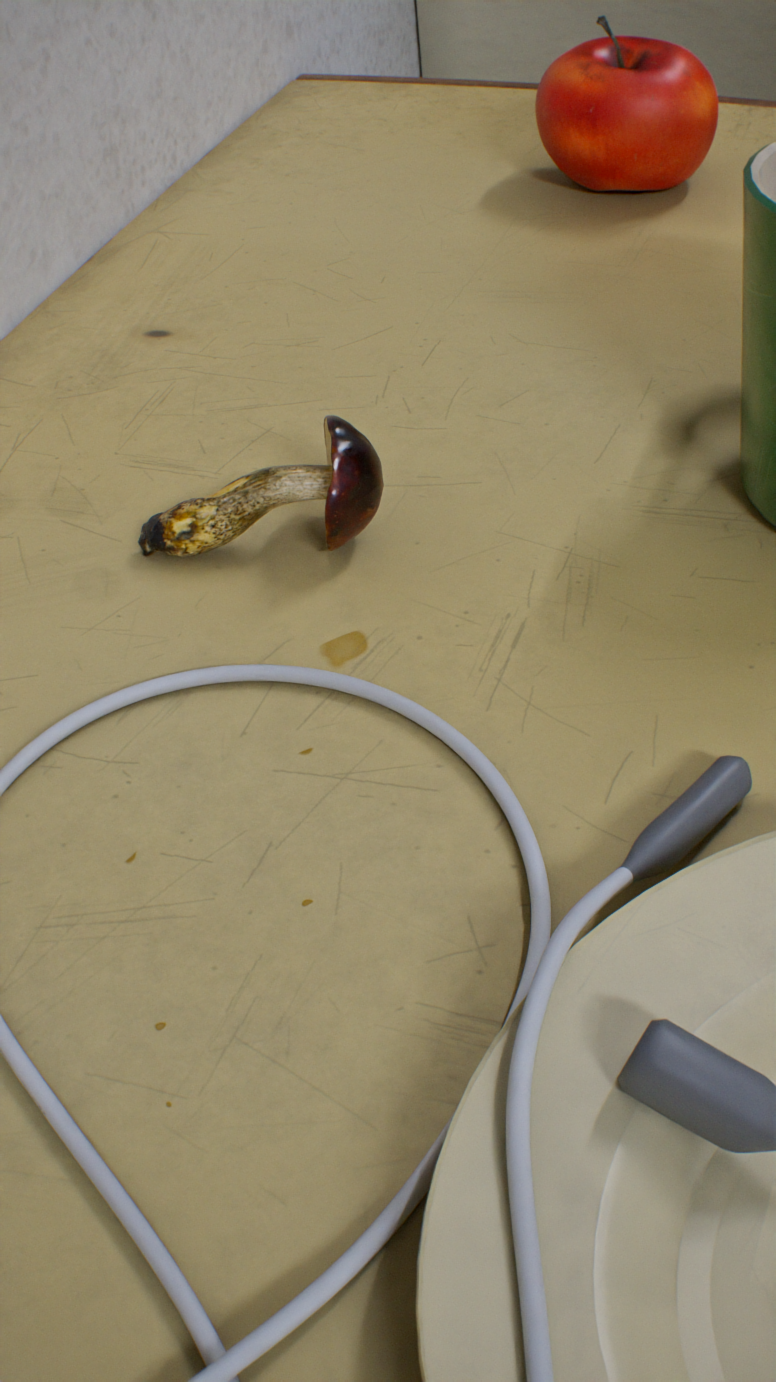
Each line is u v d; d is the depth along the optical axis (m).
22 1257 0.277
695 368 0.497
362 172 0.642
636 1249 0.257
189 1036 0.314
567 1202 0.260
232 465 0.474
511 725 0.377
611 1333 0.242
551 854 0.344
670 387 0.489
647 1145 0.270
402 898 0.338
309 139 0.676
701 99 0.571
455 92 0.709
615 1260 0.253
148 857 0.353
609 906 0.331
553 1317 0.244
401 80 0.728
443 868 0.344
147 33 0.613
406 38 0.881
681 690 0.381
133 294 0.571
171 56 0.634
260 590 0.425
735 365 0.497
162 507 0.460
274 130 0.689
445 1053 0.306
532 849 0.340
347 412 0.492
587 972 0.296
